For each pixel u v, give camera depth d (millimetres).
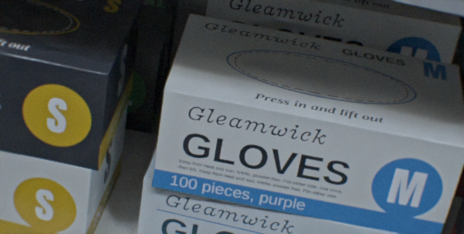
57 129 789
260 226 809
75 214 828
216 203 805
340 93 784
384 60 837
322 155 766
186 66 783
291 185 782
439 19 915
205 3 1148
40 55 766
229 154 775
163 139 774
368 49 848
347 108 768
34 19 809
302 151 766
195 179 790
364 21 913
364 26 916
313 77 798
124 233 881
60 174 810
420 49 924
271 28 922
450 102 798
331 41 850
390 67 829
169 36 1030
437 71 835
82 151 796
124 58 823
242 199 794
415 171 764
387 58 840
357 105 774
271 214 802
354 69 817
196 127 766
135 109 995
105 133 802
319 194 784
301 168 774
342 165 768
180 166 785
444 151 752
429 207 779
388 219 789
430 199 775
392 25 913
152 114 996
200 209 811
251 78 783
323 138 758
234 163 778
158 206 816
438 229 788
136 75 975
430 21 909
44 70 764
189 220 818
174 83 761
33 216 836
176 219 820
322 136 757
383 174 768
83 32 803
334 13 911
